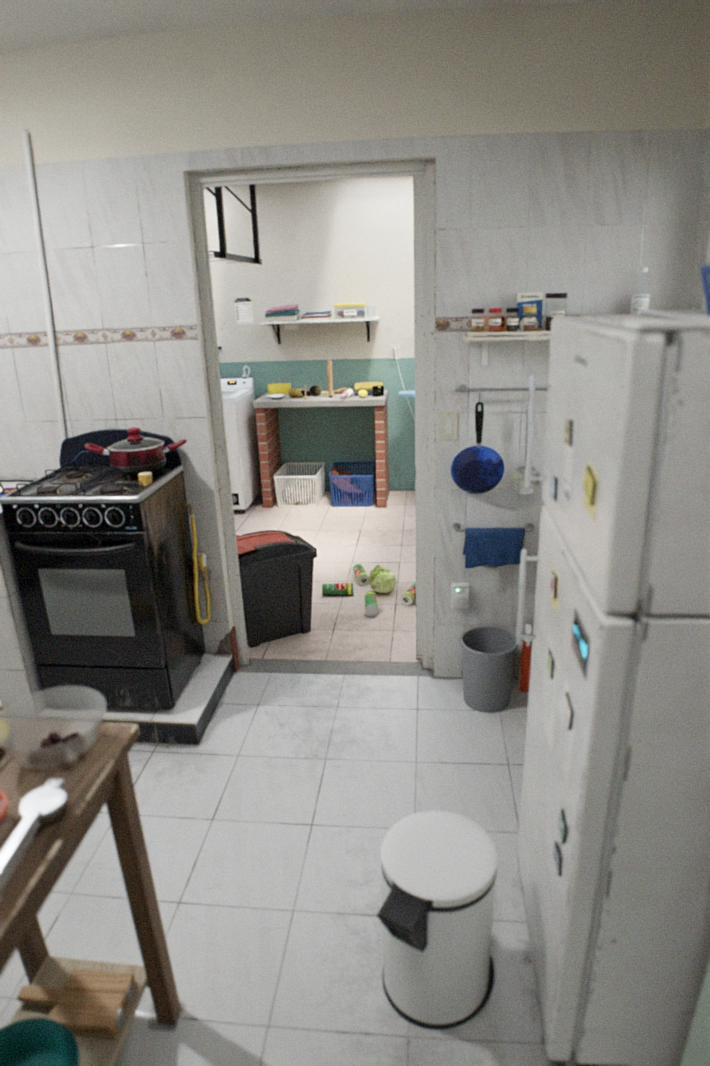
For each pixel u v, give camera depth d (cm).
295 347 538.8
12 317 258.5
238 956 170.3
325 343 535.6
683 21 205.3
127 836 133.2
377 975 164.3
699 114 214.1
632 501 92.2
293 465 569.2
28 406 270.4
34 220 242.8
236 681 296.9
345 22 214.7
